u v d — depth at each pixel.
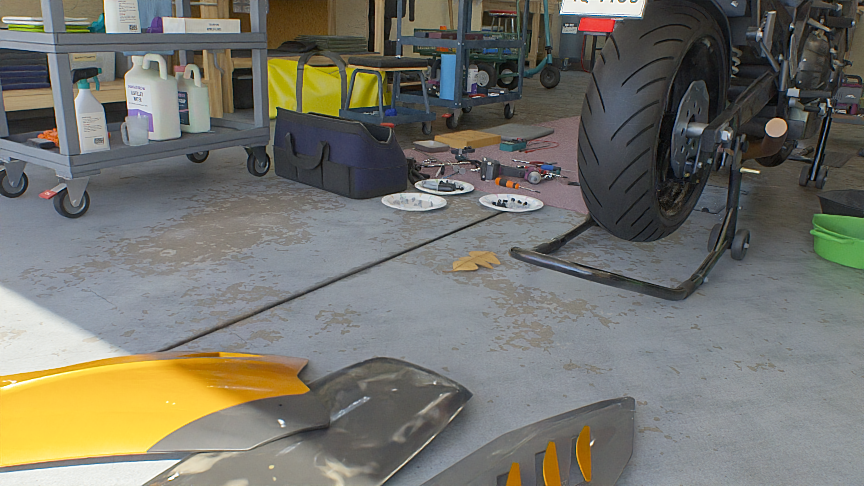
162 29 2.371
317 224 2.020
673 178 1.716
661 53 1.474
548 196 2.446
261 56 2.396
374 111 3.719
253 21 2.364
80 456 0.874
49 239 1.792
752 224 2.226
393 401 1.019
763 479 0.951
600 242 1.970
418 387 1.060
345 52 4.934
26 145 2.004
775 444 1.034
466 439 1.017
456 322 1.409
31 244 1.749
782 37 1.972
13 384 0.947
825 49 2.041
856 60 7.654
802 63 2.043
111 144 2.219
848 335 1.425
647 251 1.909
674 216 1.760
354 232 1.961
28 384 0.953
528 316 1.453
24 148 2.009
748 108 1.775
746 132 2.263
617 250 1.906
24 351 1.211
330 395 1.032
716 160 2.993
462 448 0.995
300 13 5.113
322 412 0.962
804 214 2.381
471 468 0.898
